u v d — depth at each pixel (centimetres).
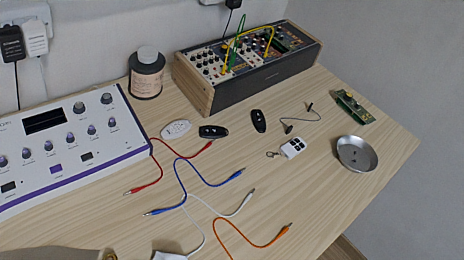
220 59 83.4
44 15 61.9
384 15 96.5
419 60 90.9
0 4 58.4
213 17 101.5
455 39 81.7
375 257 117.0
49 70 74.3
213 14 100.6
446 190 90.8
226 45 86.5
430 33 86.9
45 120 63.3
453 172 88.1
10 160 55.0
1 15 56.3
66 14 69.5
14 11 57.8
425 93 91.2
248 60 85.4
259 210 61.5
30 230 50.0
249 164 69.9
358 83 108.8
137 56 77.5
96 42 78.5
